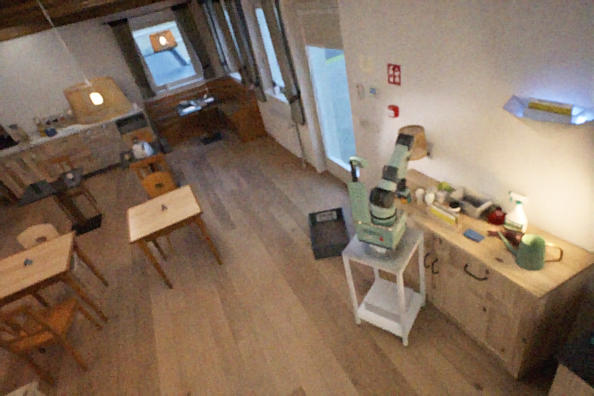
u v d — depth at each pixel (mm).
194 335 3008
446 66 2089
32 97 6230
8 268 3175
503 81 1813
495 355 2196
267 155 5738
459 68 2015
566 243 1873
